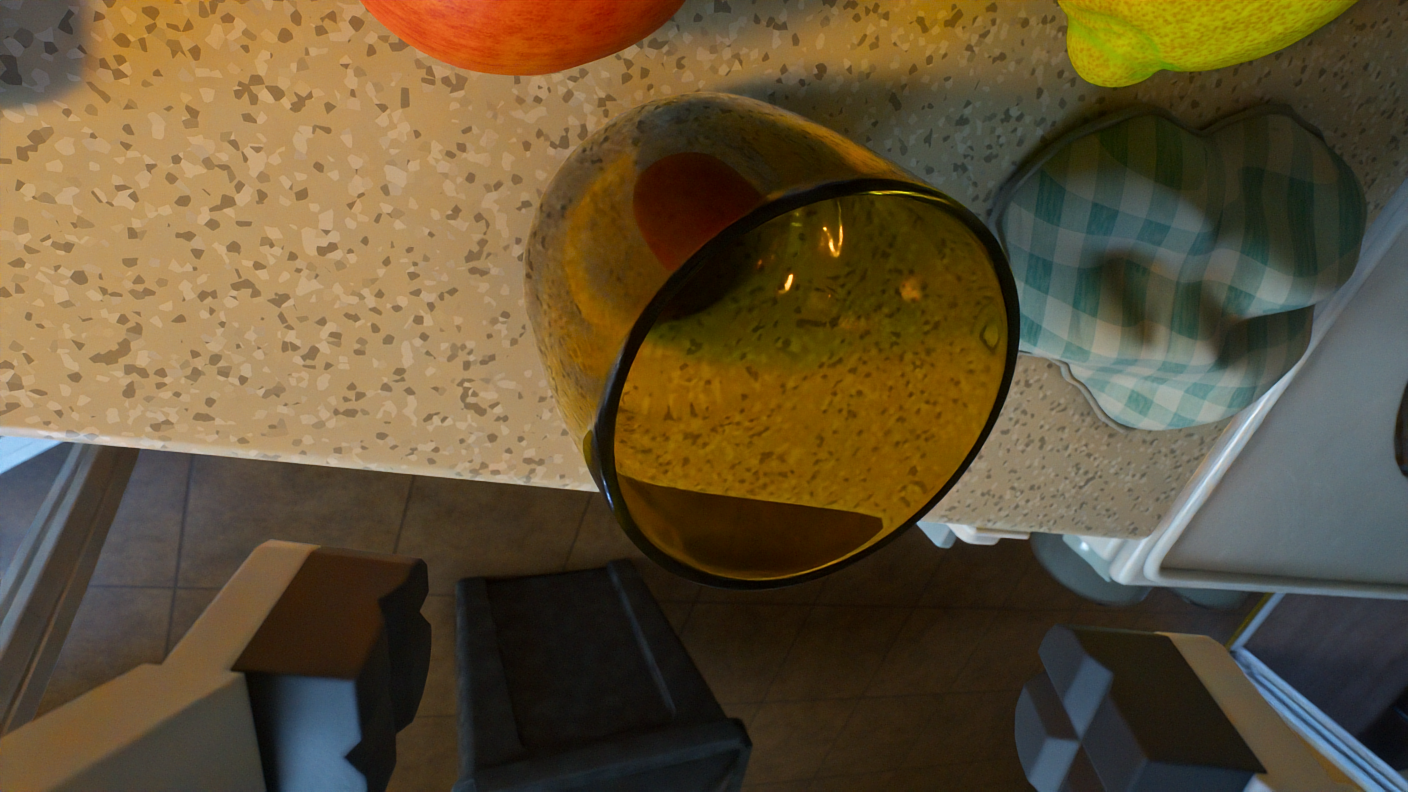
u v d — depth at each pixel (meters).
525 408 0.209
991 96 0.213
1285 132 0.238
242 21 0.148
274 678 0.060
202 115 0.153
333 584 0.069
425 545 1.332
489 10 0.110
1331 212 0.235
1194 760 0.062
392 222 0.175
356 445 0.197
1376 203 0.293
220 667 0.060
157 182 0.155
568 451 0.221
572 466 0.223
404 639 0.073
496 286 0.190
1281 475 0.371
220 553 1.207
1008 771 2.541
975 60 0.206
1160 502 0.341
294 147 0.161
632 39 0.127
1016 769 2.554
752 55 0.185
